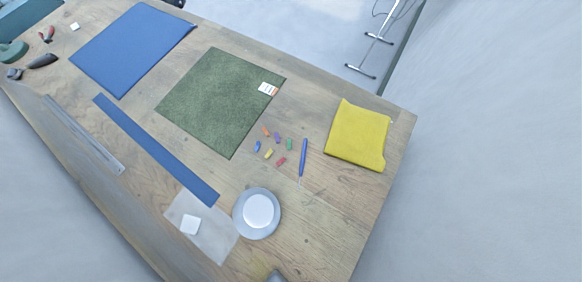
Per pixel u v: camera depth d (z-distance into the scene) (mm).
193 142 359
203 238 294
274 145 348
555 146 160
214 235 295
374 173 321
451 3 745
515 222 160
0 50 472
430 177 312
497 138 226
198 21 498
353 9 1730
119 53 465
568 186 137
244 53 440
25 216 234
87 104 410
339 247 281
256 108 378
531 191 161
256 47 445
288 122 365
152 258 285
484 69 322
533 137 184
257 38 1629
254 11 1781
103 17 539
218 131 363
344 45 1551
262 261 278
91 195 328
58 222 259
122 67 444
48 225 245
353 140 336
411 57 920
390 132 347
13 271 177
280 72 412
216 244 290
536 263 131
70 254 231
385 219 370
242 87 400
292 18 1712
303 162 322
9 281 168
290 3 1804
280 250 283
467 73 369
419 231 267
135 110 395
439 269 204
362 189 312
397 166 323
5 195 240
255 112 375
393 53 1498
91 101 412
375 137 340
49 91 434
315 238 287
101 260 252
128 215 311
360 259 369
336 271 269
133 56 456
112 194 327
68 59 471
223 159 343
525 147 187
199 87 406
